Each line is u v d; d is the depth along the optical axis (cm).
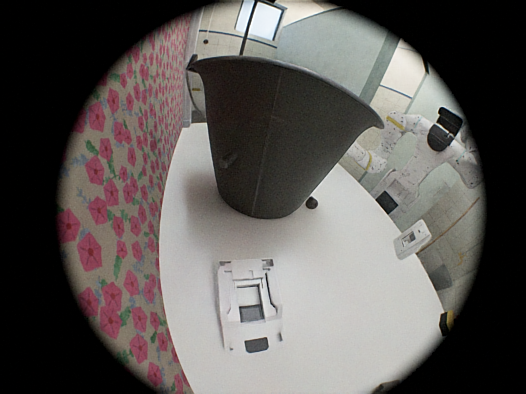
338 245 27.2
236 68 7.0
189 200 24.7
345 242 28.4
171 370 5.6
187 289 14.8
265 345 11.5
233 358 10.4
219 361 9.6
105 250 5.5
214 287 16.2
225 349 10.1
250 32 78.4
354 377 9.0
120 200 8.6
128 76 5.3
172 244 18.1
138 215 12.2
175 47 14.5
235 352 10.1
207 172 31.8
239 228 23.9
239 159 15.6
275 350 12.2
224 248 20.6
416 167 37.5
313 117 10.2
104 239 5.6
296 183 18.3
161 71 13.1
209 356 9.7
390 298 20.2
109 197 6.8
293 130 11.4
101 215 5.6
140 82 8.2
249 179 17.8
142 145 13.3
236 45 85.2
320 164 16.1
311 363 11.2
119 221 8.1
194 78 101.2
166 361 6.0
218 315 13.9
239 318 12.8
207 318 13.1
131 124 9.3
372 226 35.9
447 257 62.4
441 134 22.1
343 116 9.9
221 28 60.6
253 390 7.5
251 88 8.6
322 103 8.8
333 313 17.1
